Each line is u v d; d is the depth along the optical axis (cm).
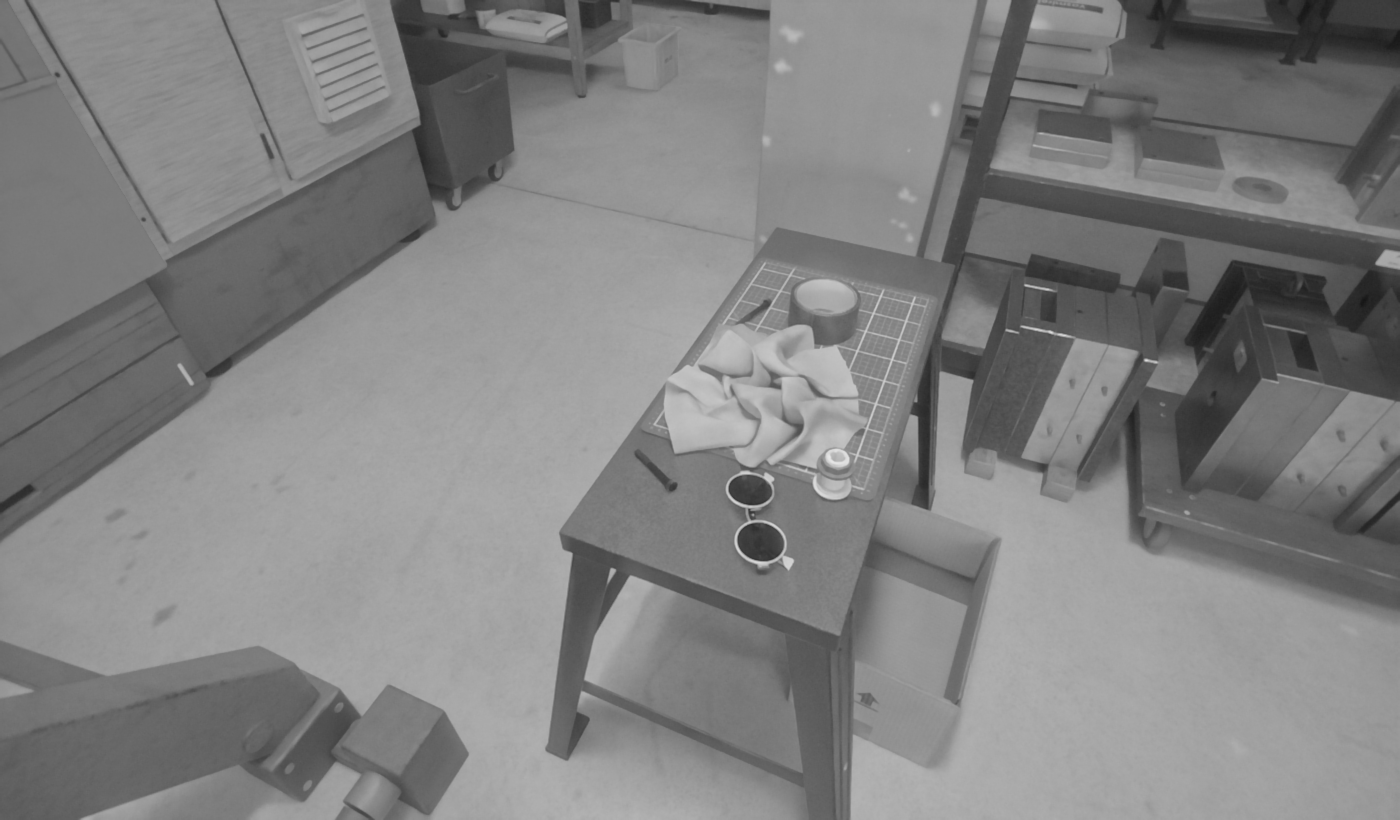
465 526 151.0
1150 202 143.2
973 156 150.3
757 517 78.7
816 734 82.4
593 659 129.5
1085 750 118.9
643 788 113.5
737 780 114.6
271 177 176.1
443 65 257.9
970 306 196.6
